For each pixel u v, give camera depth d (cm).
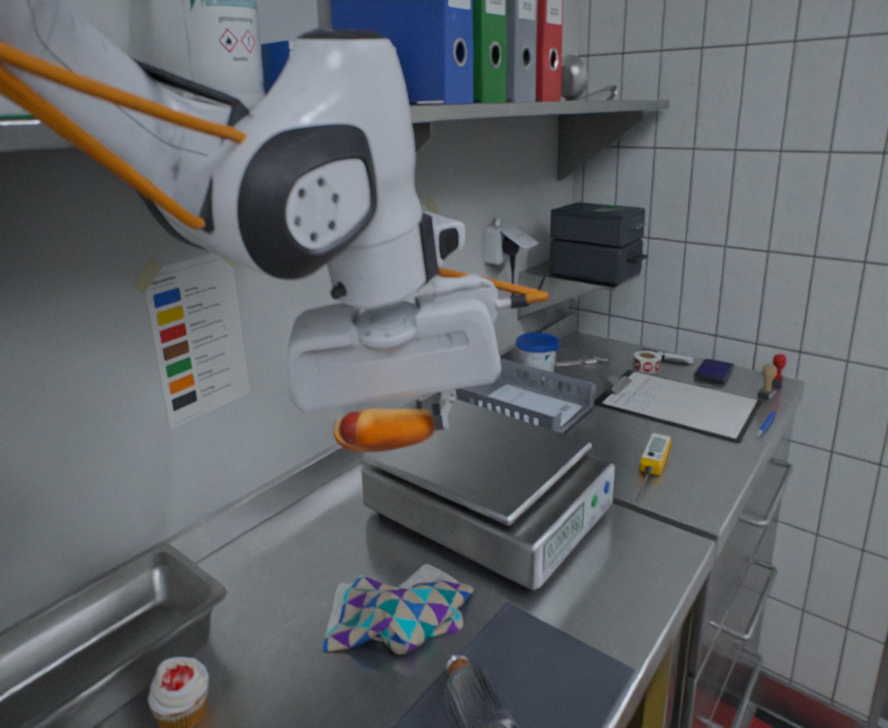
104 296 84.6
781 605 175.0
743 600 140.8
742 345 165.1
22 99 29.4
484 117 99.1
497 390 153.1
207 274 96.2
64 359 81.9
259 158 39.8
